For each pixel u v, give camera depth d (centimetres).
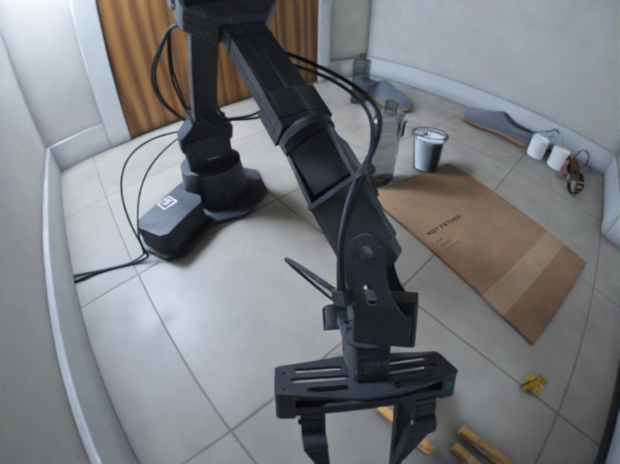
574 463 22.6
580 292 42.2
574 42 66.1
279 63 22.3
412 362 23.4
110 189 62.7
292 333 38.4
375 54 133.0
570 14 61.8
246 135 81.6
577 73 71.0
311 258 48.2
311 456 20.3
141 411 29.1
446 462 25.8
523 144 84.4
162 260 47.0
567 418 27.1
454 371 21.1
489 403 30.5
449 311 40.9
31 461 11.2
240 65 22.3
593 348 33.9
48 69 53.7
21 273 25.2
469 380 33.0
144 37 67.7
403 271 46.5
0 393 12.4
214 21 21.3
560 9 63.4
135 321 38.2
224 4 22.0
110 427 24.3
